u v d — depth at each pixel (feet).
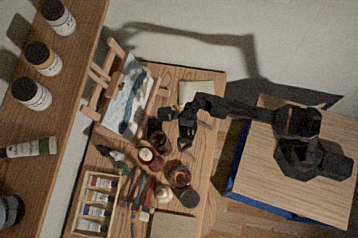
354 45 3.331
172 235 3.896
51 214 3.781
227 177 6.081
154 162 3.762
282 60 3.946
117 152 4.007
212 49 4.031
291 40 3.476
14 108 2.561
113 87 3.395
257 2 2.973
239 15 3.225
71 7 2.804
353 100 4.681
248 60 4.125
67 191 4.114
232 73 4.611
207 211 4.872
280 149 4.047
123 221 4.058
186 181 4.029
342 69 3.866
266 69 4.271
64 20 2.543
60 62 2.573
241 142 6.164
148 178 4.191
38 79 2.619
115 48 3.422
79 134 4.185
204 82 4.502
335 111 5.248
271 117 2.843
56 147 2.418
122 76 3.459
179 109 4.437
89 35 2.699
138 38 4.143
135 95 3.909
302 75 4.231
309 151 3.434
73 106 2.516
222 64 4.391
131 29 3.949
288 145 3.993
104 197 4.055
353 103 4.787
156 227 3.942
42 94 2.387
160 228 3.934
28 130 2.492
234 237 6.121
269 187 3.950
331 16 2.957
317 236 5.990
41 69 2.451
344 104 4.892
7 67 2.586
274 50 3.752
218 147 6.671
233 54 4.049
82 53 2.653
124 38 4.222
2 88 2.569
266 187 3.953
